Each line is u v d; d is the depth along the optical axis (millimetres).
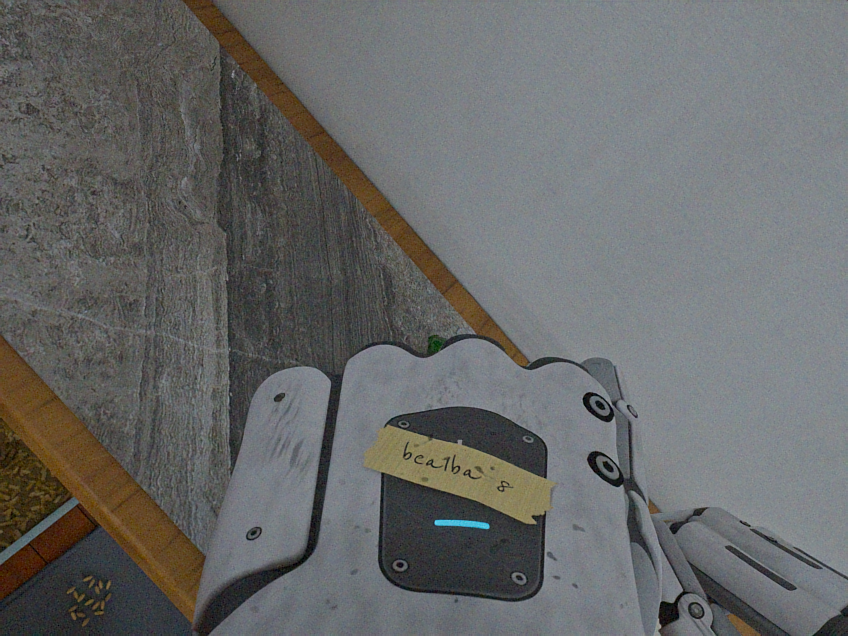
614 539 90
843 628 151
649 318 369
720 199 311
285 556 83
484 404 114
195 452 276
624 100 311
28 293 268
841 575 190
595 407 119
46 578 936
